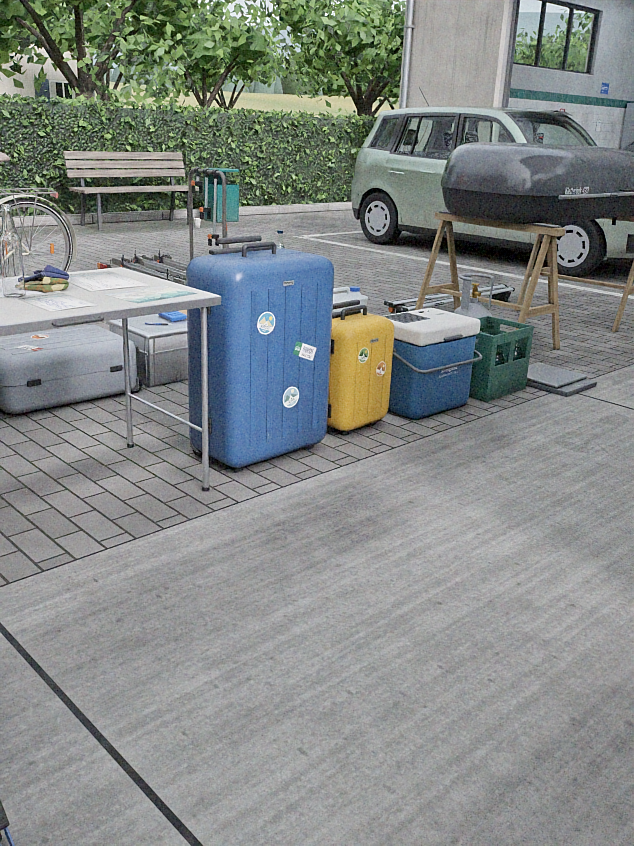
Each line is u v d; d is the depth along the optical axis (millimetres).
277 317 2803
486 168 4400
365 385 3277
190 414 2986
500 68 10586
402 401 3538
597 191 4624
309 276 2853
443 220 4945
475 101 10889
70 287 2552
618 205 4888
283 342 2856
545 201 4394
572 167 4435
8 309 2231
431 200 8214
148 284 2650
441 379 3547
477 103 10873
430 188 8188
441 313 3694
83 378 3521
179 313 4048
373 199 8814
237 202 10400
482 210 4497
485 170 4404
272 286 2747
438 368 3462
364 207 8934
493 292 5951
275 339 2826
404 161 8386
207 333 2786
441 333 3450
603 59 14920
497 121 7635
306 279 2847
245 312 2697
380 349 3284
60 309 2244
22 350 3421
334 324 3190
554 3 13541
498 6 10345
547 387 4017
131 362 3660
